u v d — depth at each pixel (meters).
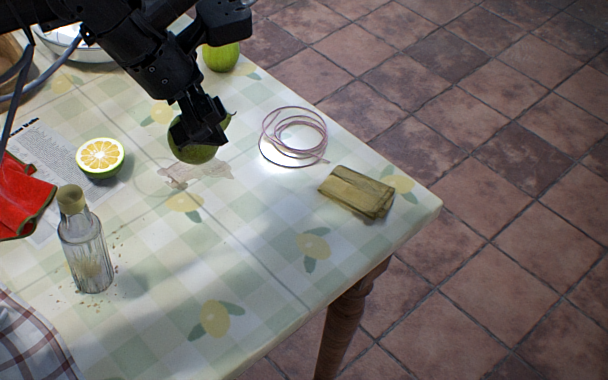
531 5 2.548
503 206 1.887
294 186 0.948
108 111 1.063
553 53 2.347
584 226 1.832
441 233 1.830
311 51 2.378
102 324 0.809
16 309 0.825
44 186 0.938
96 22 0.515
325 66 2.320
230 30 0.586
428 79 2.262
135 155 0.996
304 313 0.814
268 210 0.920
